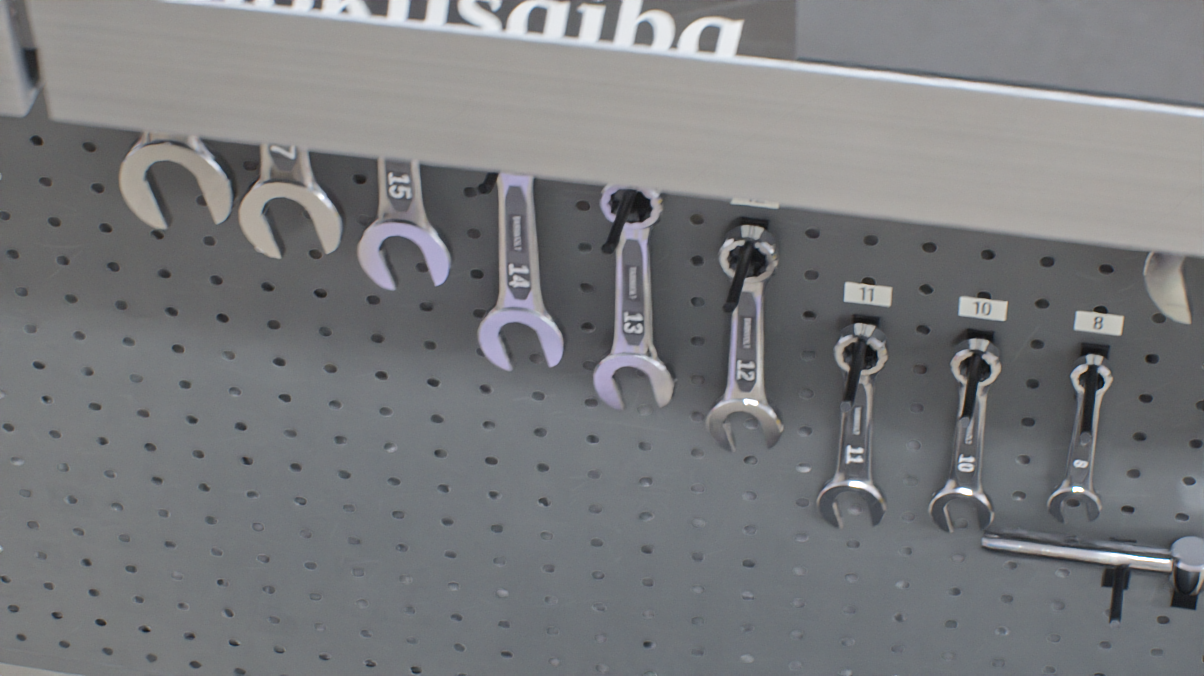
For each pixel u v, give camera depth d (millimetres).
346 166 1008
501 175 976
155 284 1072
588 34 444
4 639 1259
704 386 1051
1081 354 999
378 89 461
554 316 1017
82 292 1084
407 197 986
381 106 463
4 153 1038
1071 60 429
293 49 458
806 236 987
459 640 1191
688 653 1166
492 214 1010
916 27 431
